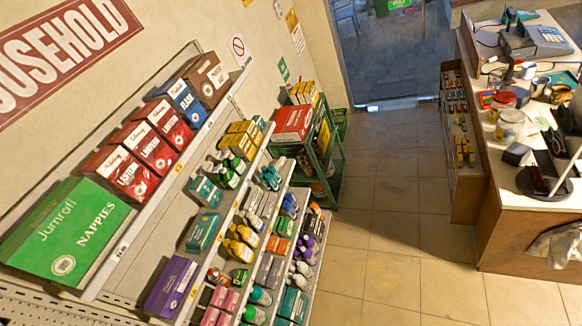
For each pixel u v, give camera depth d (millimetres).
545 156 1035
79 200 688
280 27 2264
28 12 764
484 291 1638
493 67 1711
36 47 780
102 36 954
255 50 1899
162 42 1193
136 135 836
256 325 1546
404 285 1839
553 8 3291
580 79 810
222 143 1395
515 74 1594
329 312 1907
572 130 837
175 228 1182
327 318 1885
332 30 2631
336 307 1912
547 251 1272
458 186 1472
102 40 954
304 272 1872
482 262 1602
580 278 1411
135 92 1073
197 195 1194
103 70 960
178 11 1277
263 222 1536
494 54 1794
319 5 2465
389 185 2449
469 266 1763
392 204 2305
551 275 1479
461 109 1851
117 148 783
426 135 2684
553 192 1021
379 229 2194
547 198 1052
